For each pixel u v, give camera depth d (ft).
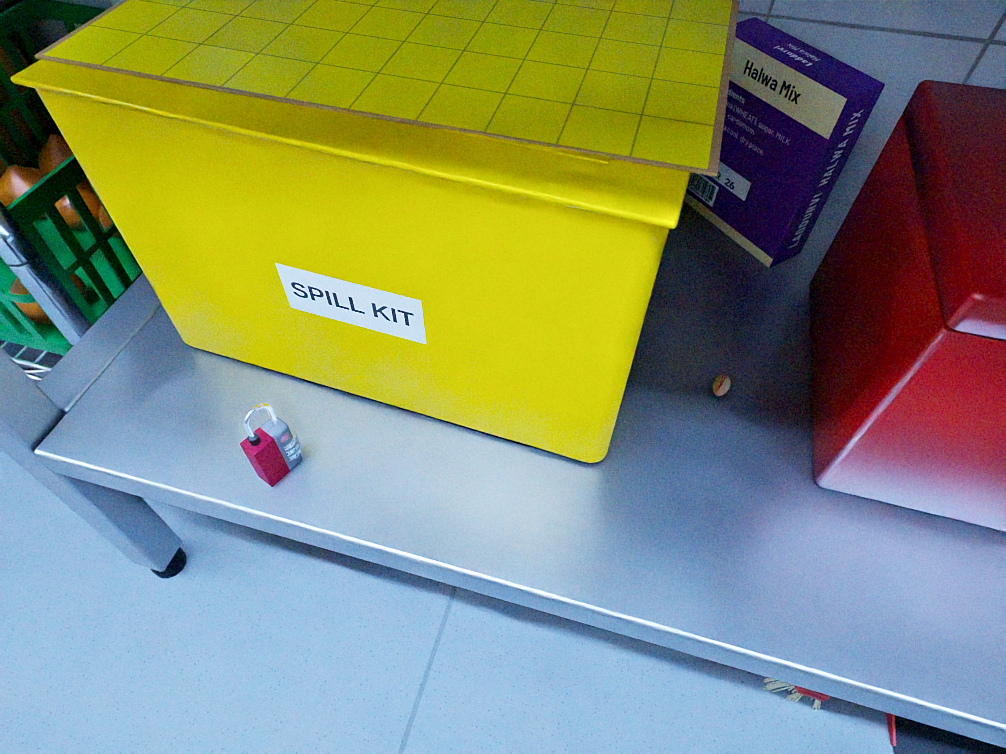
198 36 1.238
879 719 1.986
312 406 1.607
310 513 1.425
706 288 1.895
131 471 1.485
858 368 1.379
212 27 1.263
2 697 1.990
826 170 1.713
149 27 1.257
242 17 1.293
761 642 1.267
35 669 2.040
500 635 2.120
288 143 1.043
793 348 1.752
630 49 1.234
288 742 1.921
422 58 1.200
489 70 1.175
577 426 1.399
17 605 2.163
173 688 2.009
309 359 1.557
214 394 1.626
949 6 1.931
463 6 1.344
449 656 2.077
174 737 1.927
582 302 1.110
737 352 1.740
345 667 2.053
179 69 1.157
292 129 1.056
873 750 1.933
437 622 2.143
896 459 1.333
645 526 1.417
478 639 2.111
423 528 1.406
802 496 1.469
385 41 1.240
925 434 1.254
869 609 1.311
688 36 1.271
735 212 1.976
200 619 2.140
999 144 1.260
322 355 1.523
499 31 1.274
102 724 1.947
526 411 1.420
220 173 1.164
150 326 1.767
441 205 1.048
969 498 1.364
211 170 1.165
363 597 2.192
